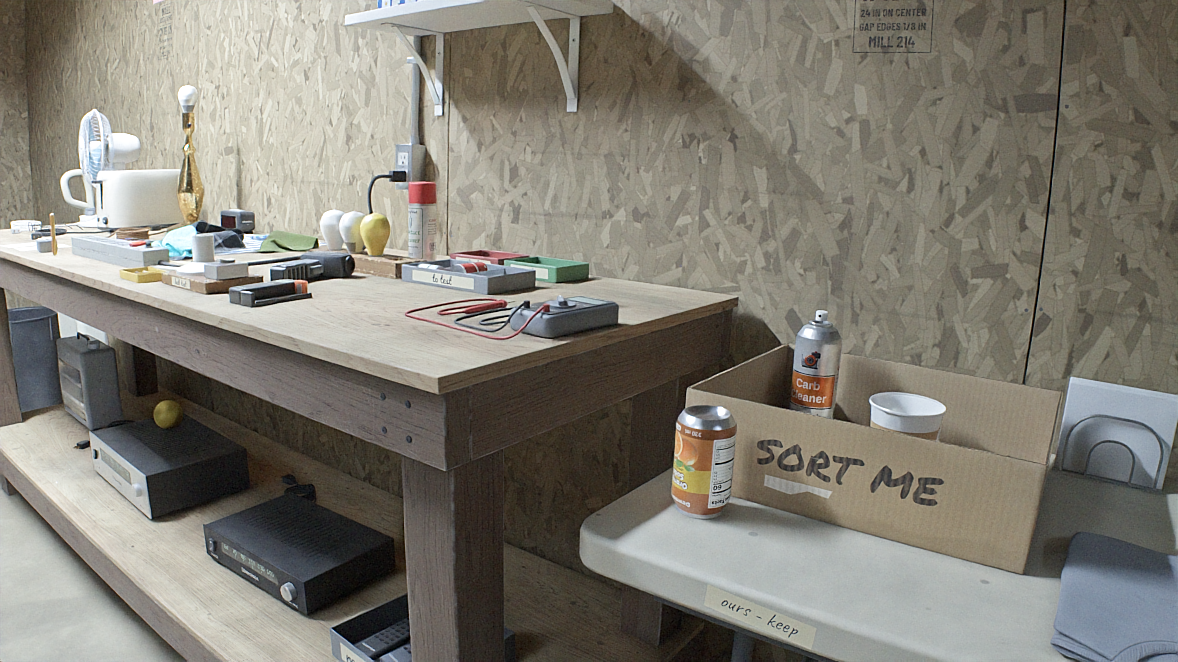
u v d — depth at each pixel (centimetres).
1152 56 89.9
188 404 256.4
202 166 236.3
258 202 218.3
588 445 158.8
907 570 71.0
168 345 114.6
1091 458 93.8
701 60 129.8
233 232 172.4
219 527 154.0
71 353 221.7
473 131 163.4
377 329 95.1
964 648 58.0
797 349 104.9
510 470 173.4
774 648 140.3
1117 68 92.8
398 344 87.8
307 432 221.5
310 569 140.7
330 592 142.2
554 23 146.4
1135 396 89.4
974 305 110.3
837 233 121.2
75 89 299.4
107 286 124.6
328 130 193.2
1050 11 96.5
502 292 125.3
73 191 314.5
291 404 94.5
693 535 78.0
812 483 81.4
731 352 136.1
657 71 135.2
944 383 101.2
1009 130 103.0
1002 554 70.3
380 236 141.1
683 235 137.9
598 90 143.2
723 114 129.3
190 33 230.8
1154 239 93.8
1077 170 98.4
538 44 149.5
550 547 170.1
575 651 133.9
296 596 137.9
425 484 87.0
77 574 185.7
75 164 309.0
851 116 116.5
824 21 116.1
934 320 114.3
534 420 89.9
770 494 84.6
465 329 95.5
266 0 202.5
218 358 104.6
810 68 118.9
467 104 163.2
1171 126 90.1
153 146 257.0
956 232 110.1
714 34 127.5
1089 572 66.7
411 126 171.7
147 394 264.1
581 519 163.3
